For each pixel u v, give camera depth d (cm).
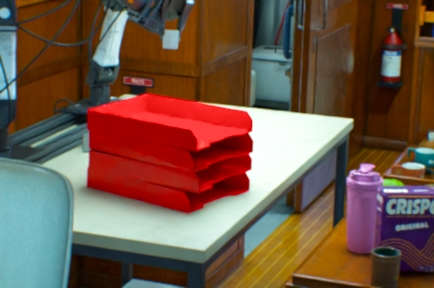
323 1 557.2
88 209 273.0
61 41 427.6
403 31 675.9
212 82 440.3
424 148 418.7
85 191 287.0
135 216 268.9
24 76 403.8
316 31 553.3
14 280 134.9
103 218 266.8
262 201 285.4
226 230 261.2
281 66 671.7
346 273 287.5
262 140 342.6
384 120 692.3
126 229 259.7
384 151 691.5
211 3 429.4
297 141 342.7
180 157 270.8
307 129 357.8
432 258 287.7
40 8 409.9
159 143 274.0
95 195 284.0
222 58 445.9
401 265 287.0
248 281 477.3
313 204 583.8
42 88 418.2
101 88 354.2
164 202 275.9
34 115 415.0
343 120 371.3
